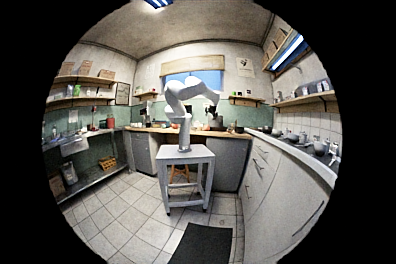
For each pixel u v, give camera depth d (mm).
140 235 436
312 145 241
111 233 293
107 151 1408
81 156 795
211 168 716
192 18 556
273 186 362
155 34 878
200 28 812
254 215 438
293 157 248
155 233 511
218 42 1108
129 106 1881
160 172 644
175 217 753
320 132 208
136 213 695
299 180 169
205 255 306
